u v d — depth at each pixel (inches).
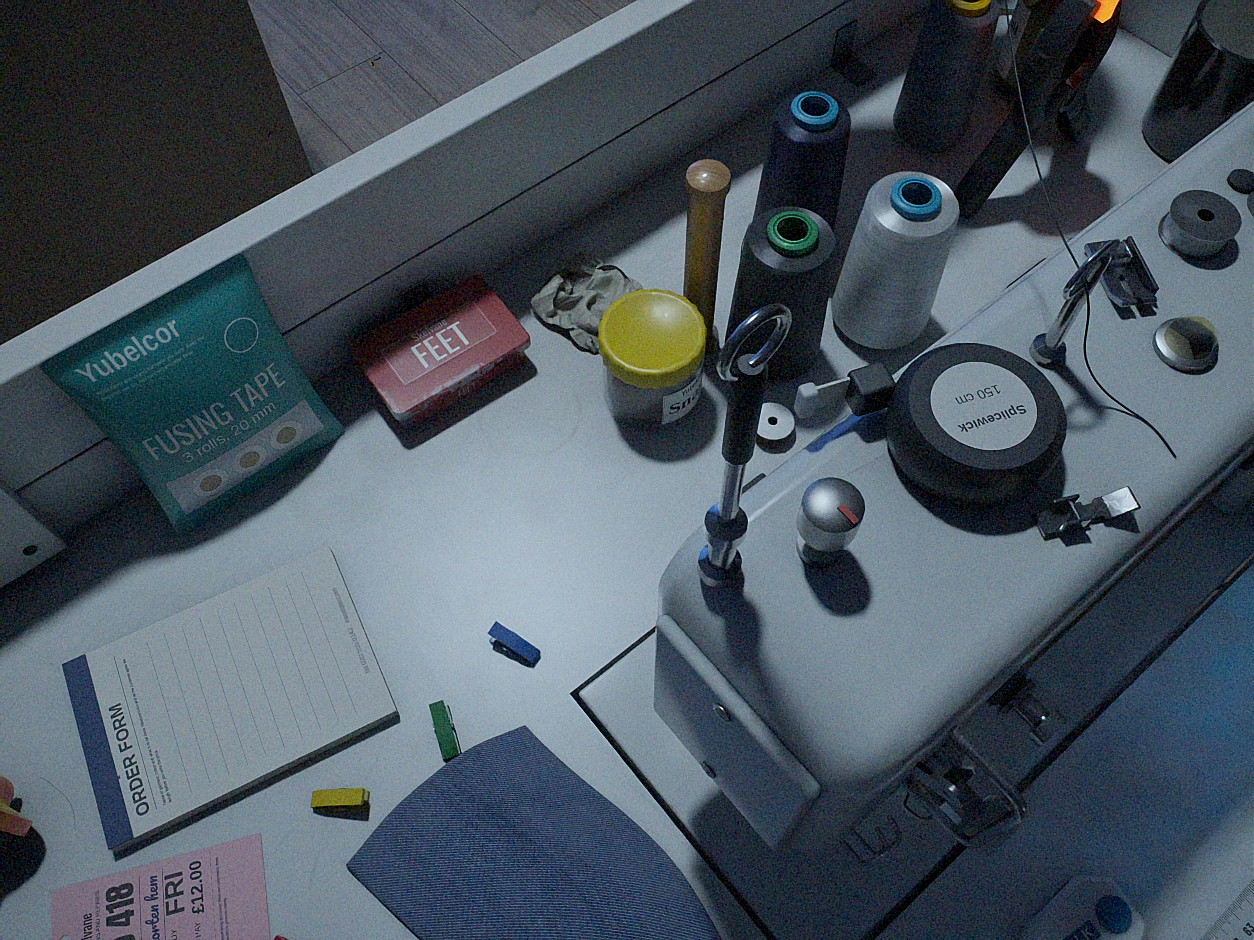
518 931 19.17
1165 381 14.38
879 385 13.54
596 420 24.70
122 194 43.84
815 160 23.84
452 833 20.04
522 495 23.72
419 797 20.30
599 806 20.22
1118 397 14.25
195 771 20.36
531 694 21.42
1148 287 14.98
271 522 23.44
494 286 26.74
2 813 18.84
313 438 24.06
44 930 19.29
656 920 19.17
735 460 10.32
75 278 45.17
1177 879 19.56
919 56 26.84
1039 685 21.31
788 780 12.82
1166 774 20.52
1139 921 18.73
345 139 71.31
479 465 24.12
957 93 27.02
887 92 30.16
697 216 21.54
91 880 19.70
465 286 25.30
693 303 24.04
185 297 20.50
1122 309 15.00
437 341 24.54
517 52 75.55
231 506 23.65
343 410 24.90
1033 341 14.53
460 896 19.46
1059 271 15.44
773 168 24.65
